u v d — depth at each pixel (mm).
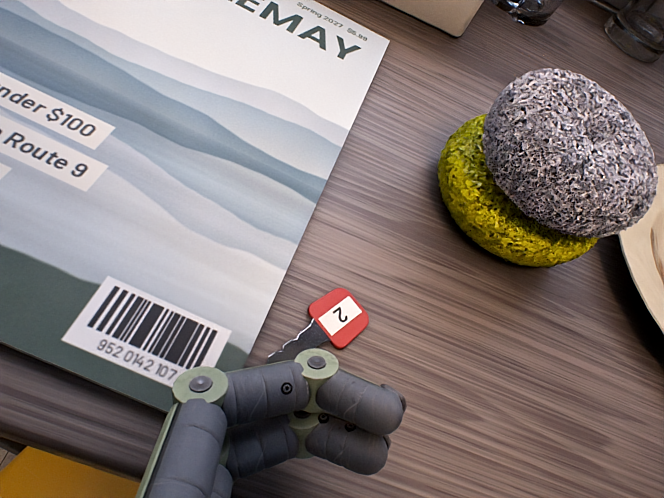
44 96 201
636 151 216
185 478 107
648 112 398
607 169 200
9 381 148
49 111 198
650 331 259
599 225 201
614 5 488
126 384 155
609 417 219
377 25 326
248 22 274
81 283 167
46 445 144
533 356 222
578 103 214
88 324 160
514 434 198
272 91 250
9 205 172
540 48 392
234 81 245
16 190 176
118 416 153
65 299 162
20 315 155
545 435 203
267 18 282
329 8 317
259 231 203
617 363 238
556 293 249
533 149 196
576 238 230
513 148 201
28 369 151
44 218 174
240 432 143
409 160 265
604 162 202
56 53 215
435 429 187
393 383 191
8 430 142
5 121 189
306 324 192
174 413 125
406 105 290
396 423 137
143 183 196
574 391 220
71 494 369
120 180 193
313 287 202
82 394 153
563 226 205
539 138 196
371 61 295
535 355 223
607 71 413
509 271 246
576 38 427
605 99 223
